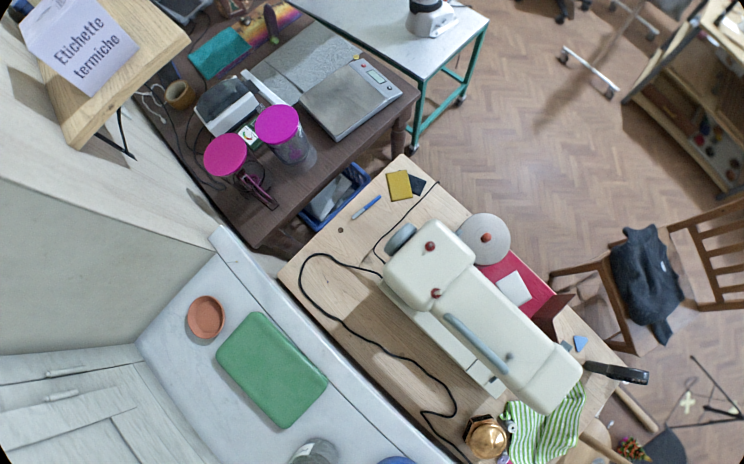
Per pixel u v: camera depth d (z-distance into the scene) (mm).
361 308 765
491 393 633
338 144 871
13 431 215
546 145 1634
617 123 1650
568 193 1564
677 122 1493
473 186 1598
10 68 290
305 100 866
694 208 1501
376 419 503
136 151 600
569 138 1638
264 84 936
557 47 1799
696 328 1342
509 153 1631
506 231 649
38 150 262
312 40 971
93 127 352
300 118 898
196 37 1019
